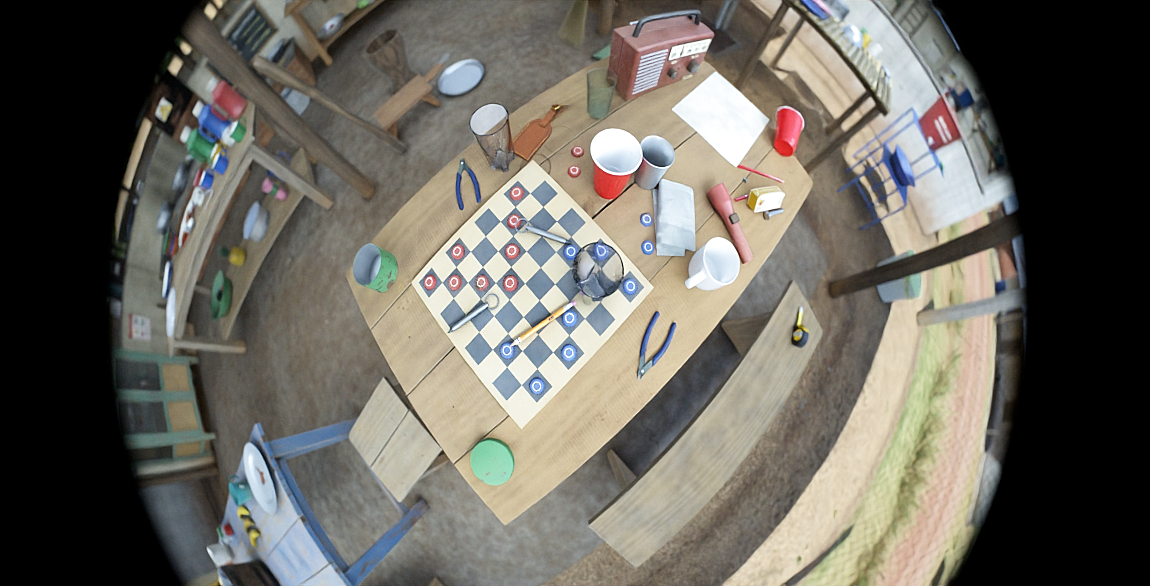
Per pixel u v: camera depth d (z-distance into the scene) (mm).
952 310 782
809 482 1160
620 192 567
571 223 564
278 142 1501
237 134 559
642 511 772
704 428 805
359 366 1261
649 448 1216
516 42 1528
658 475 788
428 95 1376
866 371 1238
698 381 1253
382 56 1106
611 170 582
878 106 615
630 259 566
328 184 1406
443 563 1125
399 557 1118
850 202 1398
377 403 805
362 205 1376
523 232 555
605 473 1203
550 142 603
